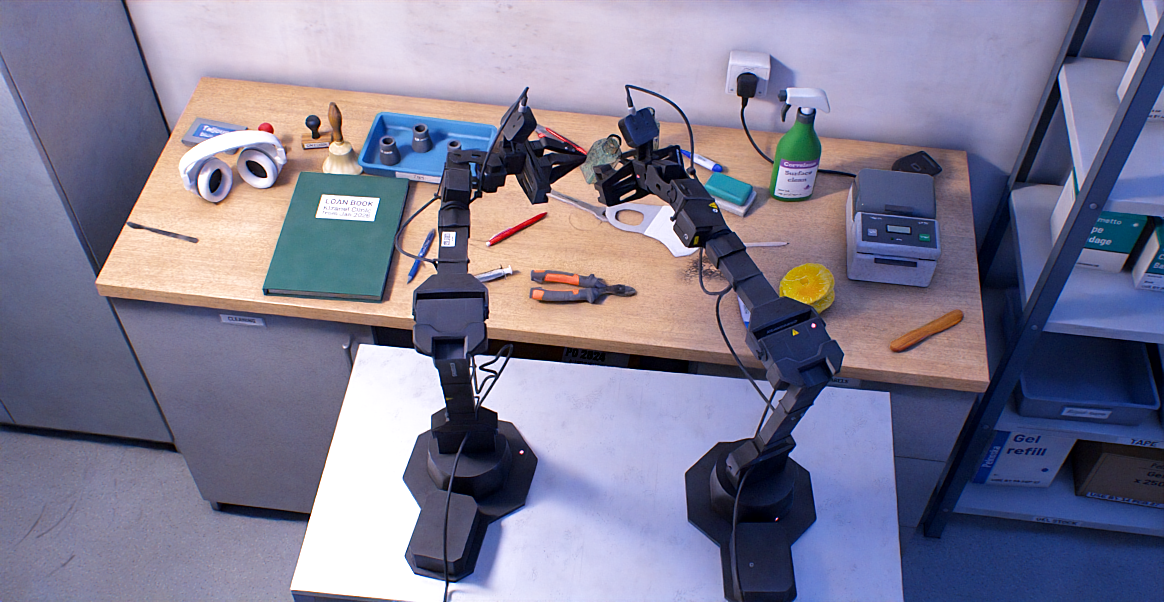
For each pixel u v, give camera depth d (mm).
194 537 2869
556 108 2535
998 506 2789
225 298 2184
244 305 2193
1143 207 2008
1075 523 2781
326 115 2498
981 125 2428
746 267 1680
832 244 2292
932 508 2855
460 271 1677
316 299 2184
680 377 2105
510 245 2276
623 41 2378
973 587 2821
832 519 1931
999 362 2415
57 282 2490
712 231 1707
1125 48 2245
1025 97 2360
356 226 2270
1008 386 2416
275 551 2849
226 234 2281
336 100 2528
